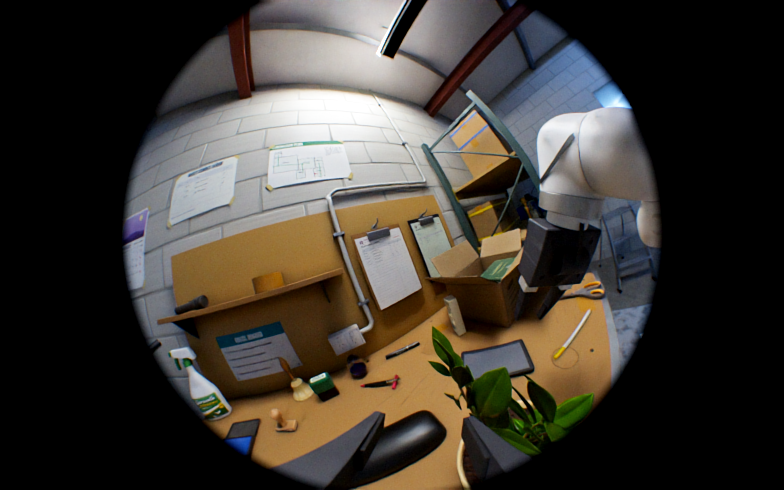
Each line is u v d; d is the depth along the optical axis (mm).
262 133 501
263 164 481
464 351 291
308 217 494
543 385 88
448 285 508
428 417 127
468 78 1049
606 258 623
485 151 720
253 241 373
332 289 461
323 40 427
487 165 745
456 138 913
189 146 247
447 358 88
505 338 267
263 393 197
